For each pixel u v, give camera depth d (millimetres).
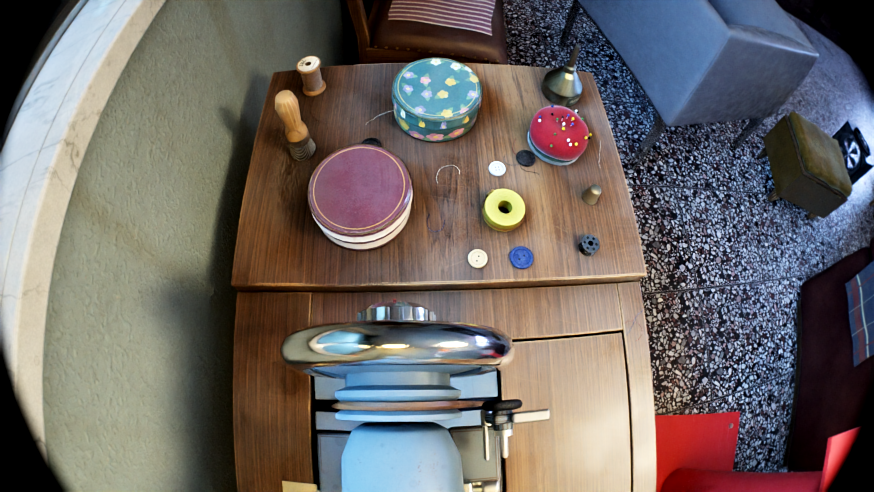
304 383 388
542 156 471
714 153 1507
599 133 501
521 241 438
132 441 245
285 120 396
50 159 156
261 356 395
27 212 142
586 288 443
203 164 436
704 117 1124
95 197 234
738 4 1066
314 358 185
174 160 365
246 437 360
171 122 350
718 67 874
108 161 248
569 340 421
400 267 420
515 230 442
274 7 621
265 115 484
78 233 212
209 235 458
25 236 136
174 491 287
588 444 379
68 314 194
